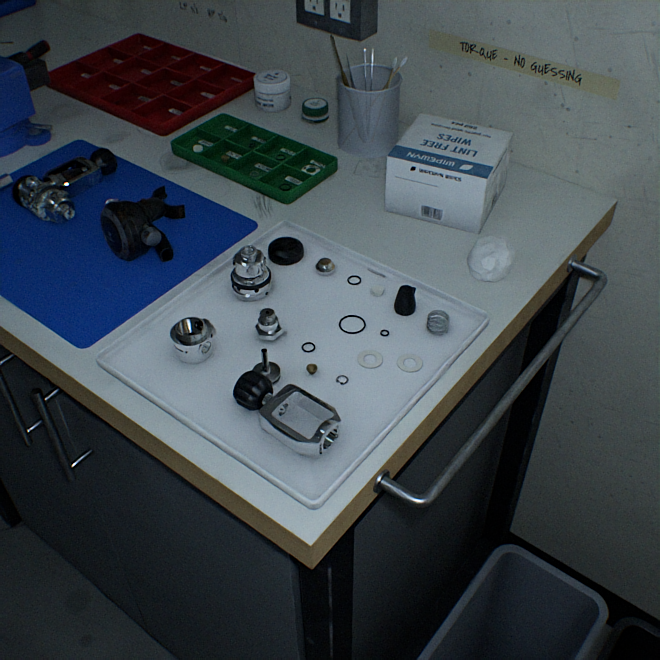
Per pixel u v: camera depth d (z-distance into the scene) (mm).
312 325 814
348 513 667
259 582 863
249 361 777
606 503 1332
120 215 853
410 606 1293
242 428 713
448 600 1350
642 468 1231
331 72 1180
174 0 1309
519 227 946
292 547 653
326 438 695
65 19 1458
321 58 1177
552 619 1205
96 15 1470
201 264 894
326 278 871
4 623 1529
